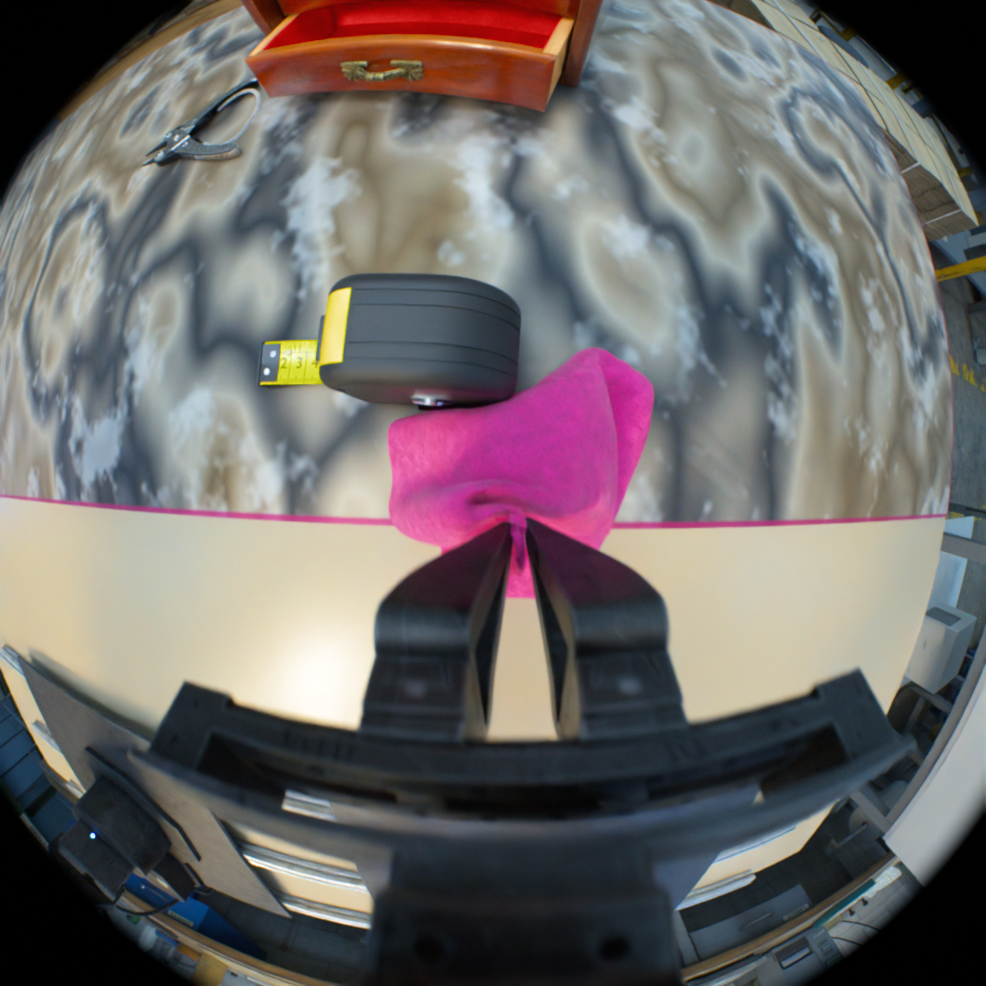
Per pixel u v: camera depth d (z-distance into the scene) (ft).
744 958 1.318
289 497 0.694
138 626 0.719
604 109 0.603
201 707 0.184
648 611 0.225
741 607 0.765
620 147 0.621
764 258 0.663
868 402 0.715
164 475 0.674
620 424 0.673
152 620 0.718
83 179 0.500
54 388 0.616
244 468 0.682
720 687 0.792
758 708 0.183
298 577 0.717
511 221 0.643
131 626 0.719
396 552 0.717
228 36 0.455
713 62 0.563
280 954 2.105
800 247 0.659
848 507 0.747
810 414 0.713
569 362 0.556
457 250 0.648
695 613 0.760
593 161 0.626
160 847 0.650
